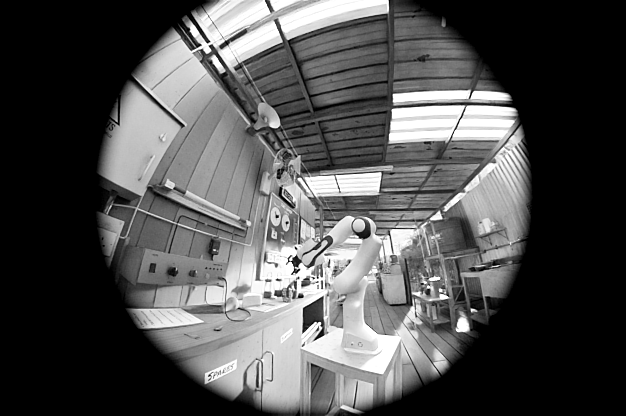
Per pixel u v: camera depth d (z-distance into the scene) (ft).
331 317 9.751
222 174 3.146
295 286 4.628
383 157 7.358
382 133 6.225
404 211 12.572
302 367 1.845
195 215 2.408
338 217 17.896
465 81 3.421
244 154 3.952
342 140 7.029
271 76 4.570
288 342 2.338
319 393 2.725
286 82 4.740
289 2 2.597
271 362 1.775
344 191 11.673
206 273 1.716
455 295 6.151
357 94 4.851
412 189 9.999
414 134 5.913
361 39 3.271
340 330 2.750
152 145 1.434
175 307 1.656
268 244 4.391
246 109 5.876
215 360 1.047
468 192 7.258
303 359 1.914
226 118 3.370
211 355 1.033
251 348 1.528
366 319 8.874
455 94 3.937
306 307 5.119
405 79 4.061
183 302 1.852
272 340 1.950
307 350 1.945
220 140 3.158
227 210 3.167
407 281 11.626
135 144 1.232
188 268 1.499
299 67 4.234
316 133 6.891
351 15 2.764
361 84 4.565
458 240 7.116
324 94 5.025
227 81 4.727
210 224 2.691
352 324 2.113
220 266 1.953
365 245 2.462
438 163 6.623
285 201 5.951
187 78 2.285
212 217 2.710
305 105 5.535
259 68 4.312
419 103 4.283
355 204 13.832
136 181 1.245
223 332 1.289
